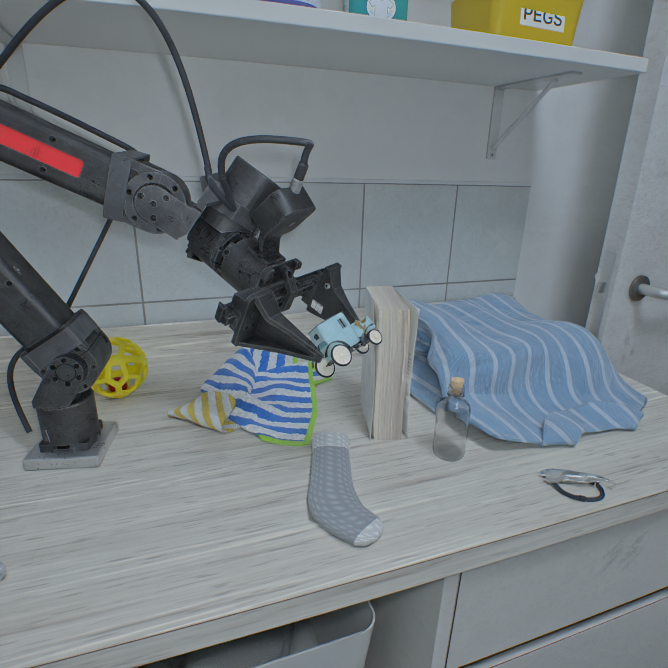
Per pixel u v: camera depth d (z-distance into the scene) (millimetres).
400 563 416
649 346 1012
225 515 466
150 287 795
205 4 491
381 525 444
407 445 593
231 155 771
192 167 758
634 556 585
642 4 932
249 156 781
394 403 585
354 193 860
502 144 931
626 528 556
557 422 614
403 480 526
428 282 977
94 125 694
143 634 345
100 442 553
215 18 508
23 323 479
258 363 778
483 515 476
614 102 987
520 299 1079
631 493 514
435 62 696
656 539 590
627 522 552
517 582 516
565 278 1104
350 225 878
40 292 488
